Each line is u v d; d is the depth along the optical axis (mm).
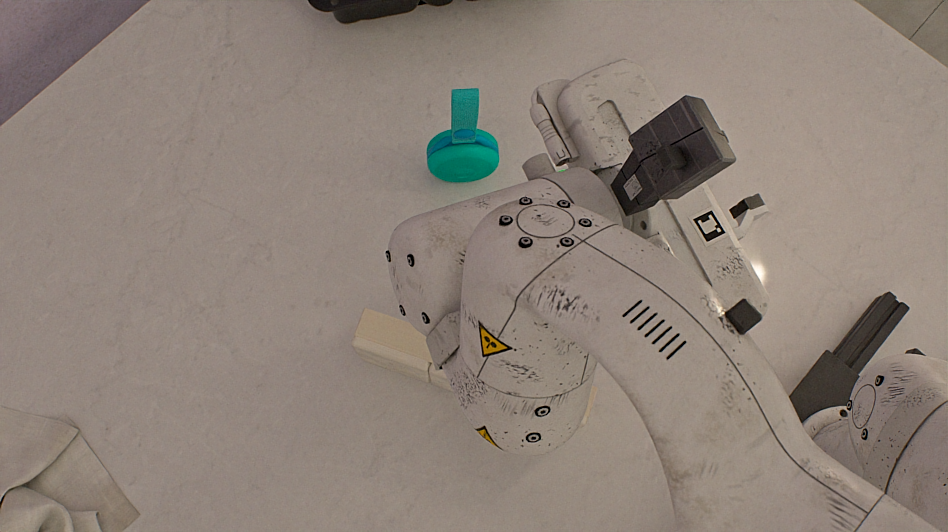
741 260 508
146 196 936
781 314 907
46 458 836
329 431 865
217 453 857
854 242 931
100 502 840
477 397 403
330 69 985
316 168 948
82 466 850
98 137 956
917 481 482
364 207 936
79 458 851
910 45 1003
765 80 988
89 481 847
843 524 297
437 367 449
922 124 974
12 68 1020
